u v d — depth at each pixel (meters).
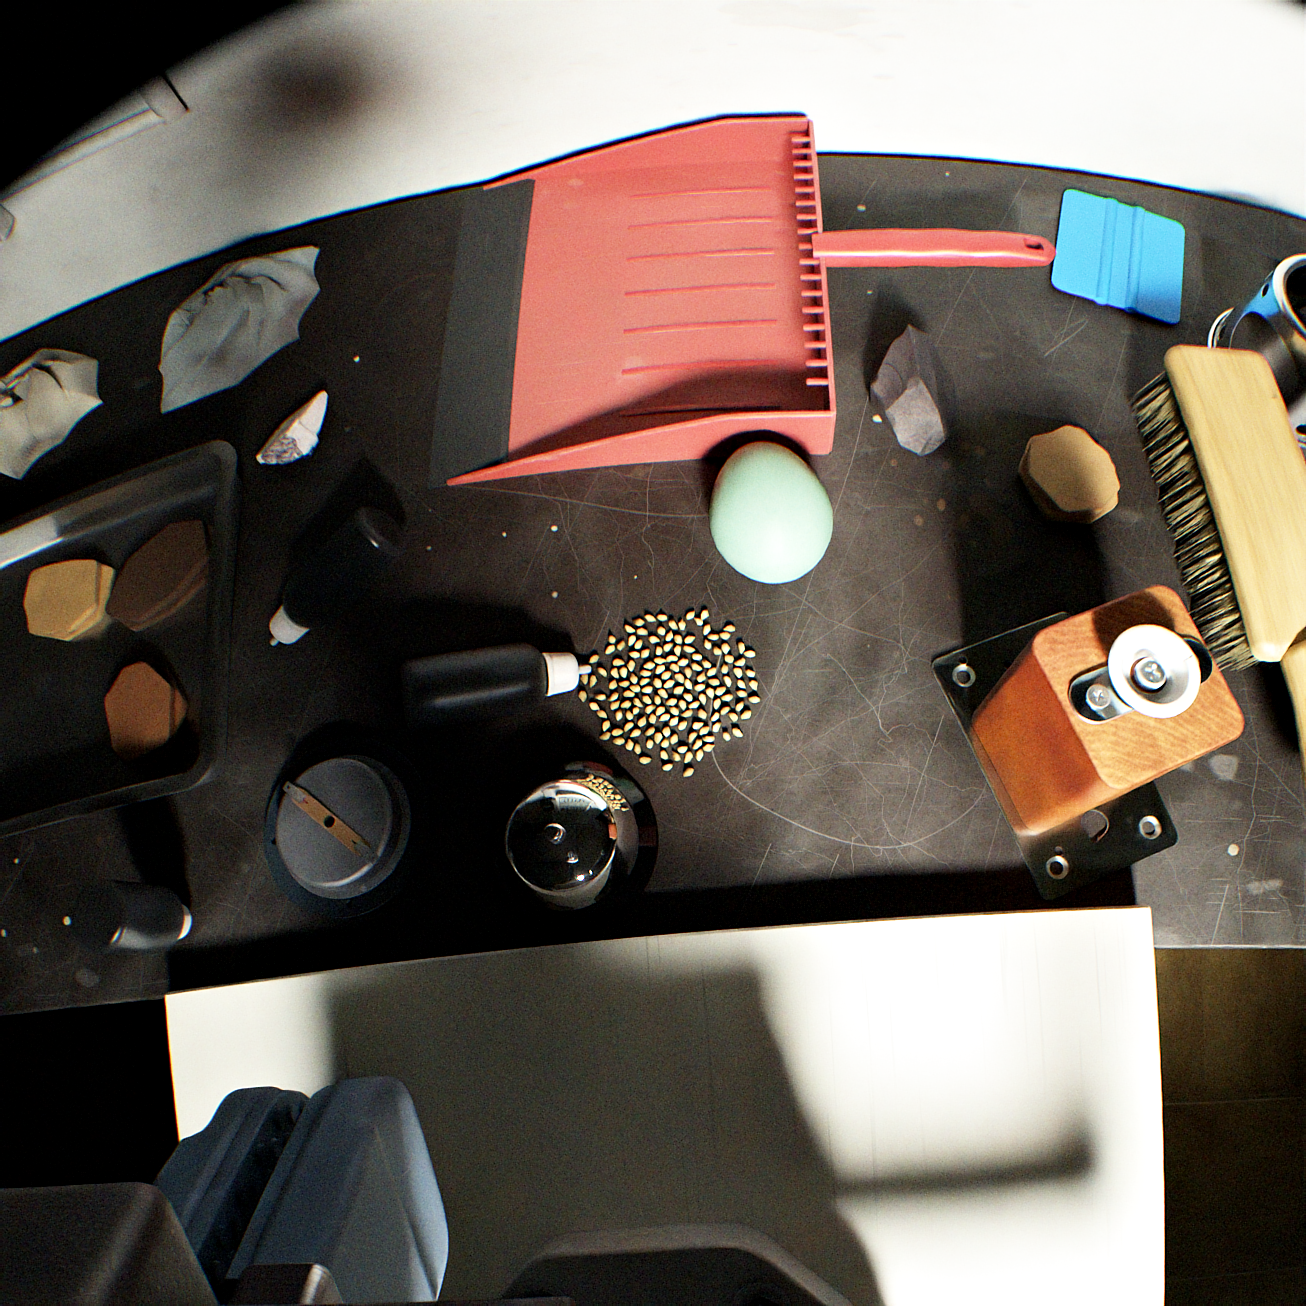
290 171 0.429
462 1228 0.528
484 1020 0.518
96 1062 1.378
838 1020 0.521
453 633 0.520
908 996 0.520
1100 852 0.536
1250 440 0.451
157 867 0.528
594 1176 0.526
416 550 0.514
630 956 0.516
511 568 0.517
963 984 0.520
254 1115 0.141
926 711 0.530
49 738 0.514
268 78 0.326
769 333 0.501
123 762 0.511
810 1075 0.523
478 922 0.536
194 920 0.532
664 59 0.391
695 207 0.489
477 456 0.504
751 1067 0.522
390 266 0.491
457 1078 0.520
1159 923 0.543
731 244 0.493
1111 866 0.537
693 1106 0.524
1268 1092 1.416
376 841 0.509
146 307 0.484
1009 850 0.538
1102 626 0.392
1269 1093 1.416
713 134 0.452
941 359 0.508
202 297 0.448
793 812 0.534
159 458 0.500
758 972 0.518
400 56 0.343
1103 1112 0.528
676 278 0.495
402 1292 0.139
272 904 0.533
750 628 0.524
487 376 0.498
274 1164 0.142
